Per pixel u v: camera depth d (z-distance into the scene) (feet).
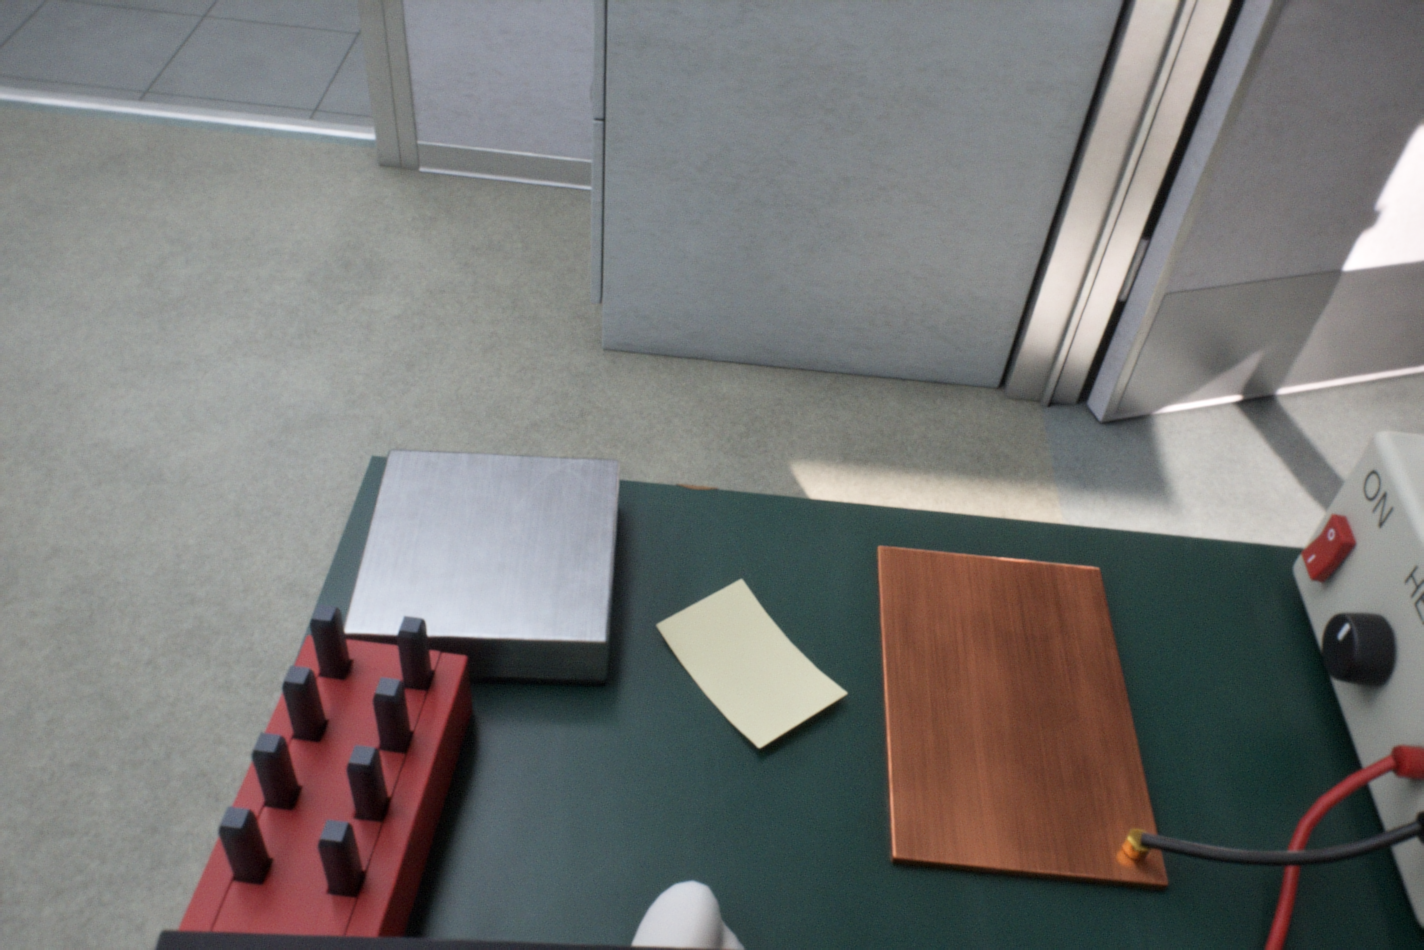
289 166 7.086
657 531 1.857
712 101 5.233
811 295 5.893
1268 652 1.793
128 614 4.849
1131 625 1.807
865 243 5.676
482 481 1.765
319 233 6.669
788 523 1.891
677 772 1.574
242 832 1.246
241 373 5.854
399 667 1.514
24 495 5.226
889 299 5.885
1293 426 6.215
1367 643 1.577
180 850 4.199
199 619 4.858
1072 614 1.790
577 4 6.455
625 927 1.429
